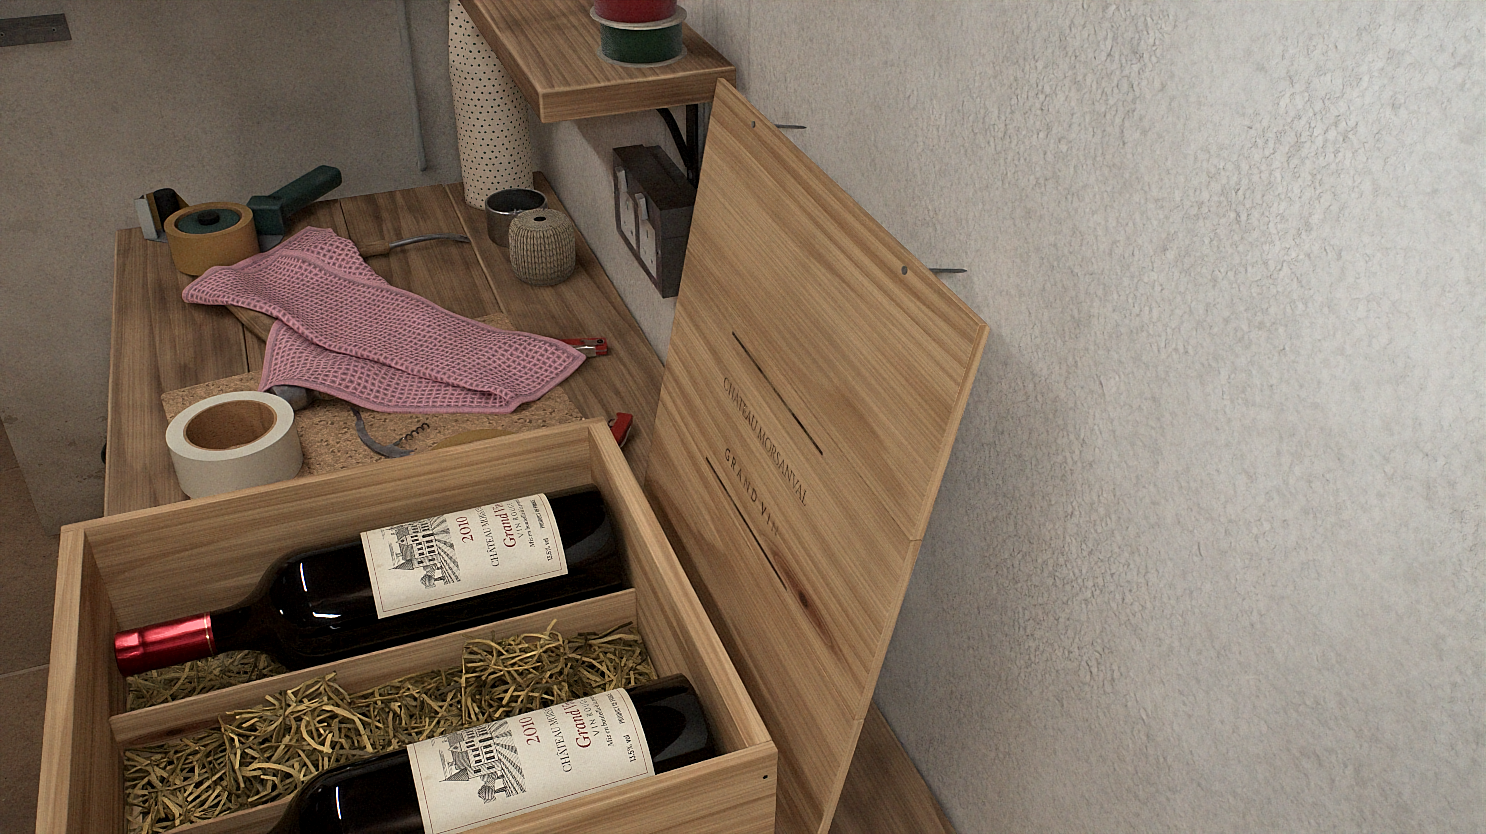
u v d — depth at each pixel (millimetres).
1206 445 542
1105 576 635
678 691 815
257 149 2100
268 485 958
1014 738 763
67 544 900
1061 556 671
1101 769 675
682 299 993
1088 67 568
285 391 1233
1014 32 617
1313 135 453
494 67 1542
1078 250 602
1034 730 737
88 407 2232
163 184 2076
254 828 809
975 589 773
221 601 990
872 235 721
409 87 2101
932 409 670
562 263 1467
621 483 963
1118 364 590
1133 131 547
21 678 2045
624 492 954
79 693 797
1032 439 676
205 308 1431
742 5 945
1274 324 490
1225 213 503
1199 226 519
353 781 753
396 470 984
